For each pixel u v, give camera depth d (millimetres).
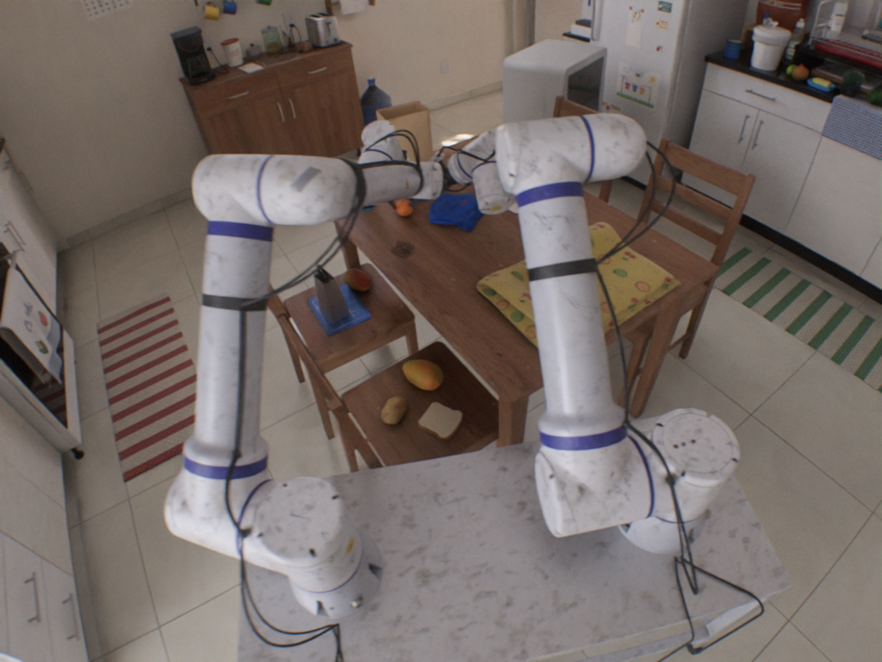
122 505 1827
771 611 1347
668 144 1732
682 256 1441
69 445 1905
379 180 1008
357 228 1700
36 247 2684
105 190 3255
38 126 2787
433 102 4313
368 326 1794
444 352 1671
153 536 1727
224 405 845
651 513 833
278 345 2404
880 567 1368
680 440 844
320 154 3545
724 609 876
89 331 2619
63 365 2120
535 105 2597
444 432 1431
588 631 876
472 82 4416
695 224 1754
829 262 2373
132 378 2322
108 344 2518
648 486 814
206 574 1615
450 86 4320
